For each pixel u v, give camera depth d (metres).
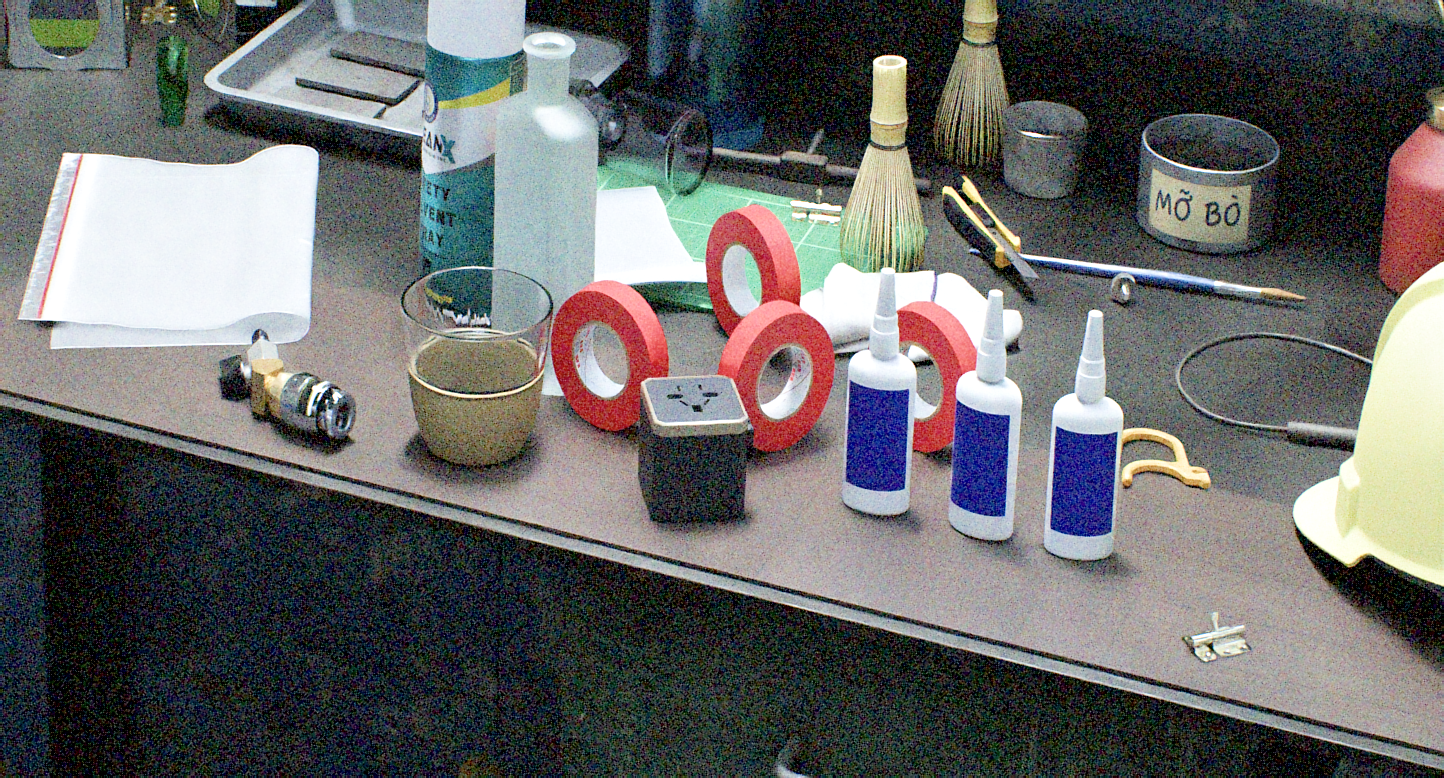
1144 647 2.060
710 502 2.156
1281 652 2.062
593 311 2.230
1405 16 2.596
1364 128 2.609
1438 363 2.049
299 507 3.067
